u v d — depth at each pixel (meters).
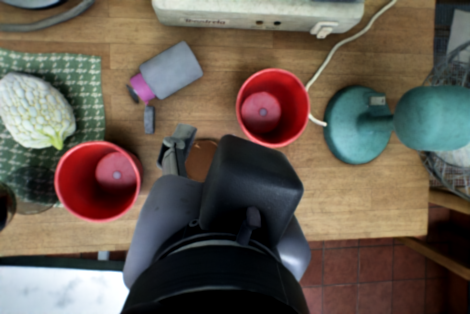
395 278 1.518
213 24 0.422
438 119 0.257
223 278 0.052
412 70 0.499
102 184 0.439
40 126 0.359
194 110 0.458
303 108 0.393
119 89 0.443
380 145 0.472
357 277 1.493
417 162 0.510
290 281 0.060
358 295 1.498
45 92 0.372
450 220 1.524
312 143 0.485
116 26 0.437
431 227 1.526
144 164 0.454
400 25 0.491
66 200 0.355
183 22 0.413
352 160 0.473
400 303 1.529
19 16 0.421
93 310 0.557
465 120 0.257
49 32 0.426
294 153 0.482
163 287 0.052
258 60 0.466
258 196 0.067
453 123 0.257
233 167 0.065
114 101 0.443
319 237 0.496
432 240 1.531
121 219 0.455
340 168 0.493
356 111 0.457
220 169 0.066
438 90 0.266
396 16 0.489
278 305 0.052
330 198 0.494
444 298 1.559
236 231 0.070
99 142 0.352
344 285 1.484
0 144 0.426
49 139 0.381
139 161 0.436
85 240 0.450
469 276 1.052
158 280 0.055
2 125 0.425
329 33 0.477
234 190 0.066
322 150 0.487
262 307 0.052
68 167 0.364
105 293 0.558
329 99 0.484
